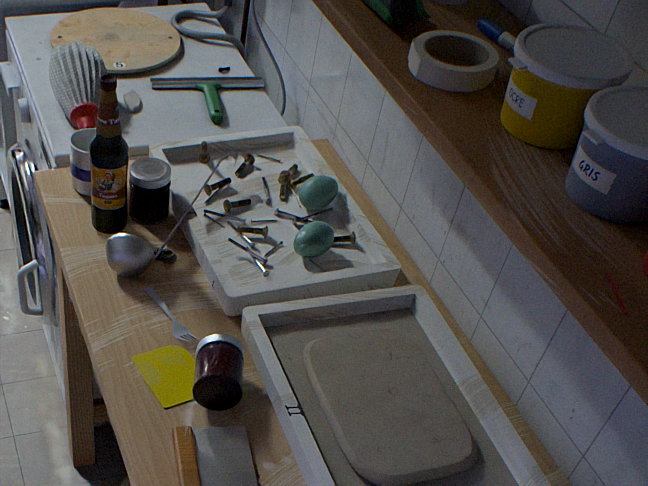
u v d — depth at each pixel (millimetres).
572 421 1234
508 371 1357
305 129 1900
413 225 1546
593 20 1059
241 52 2036
